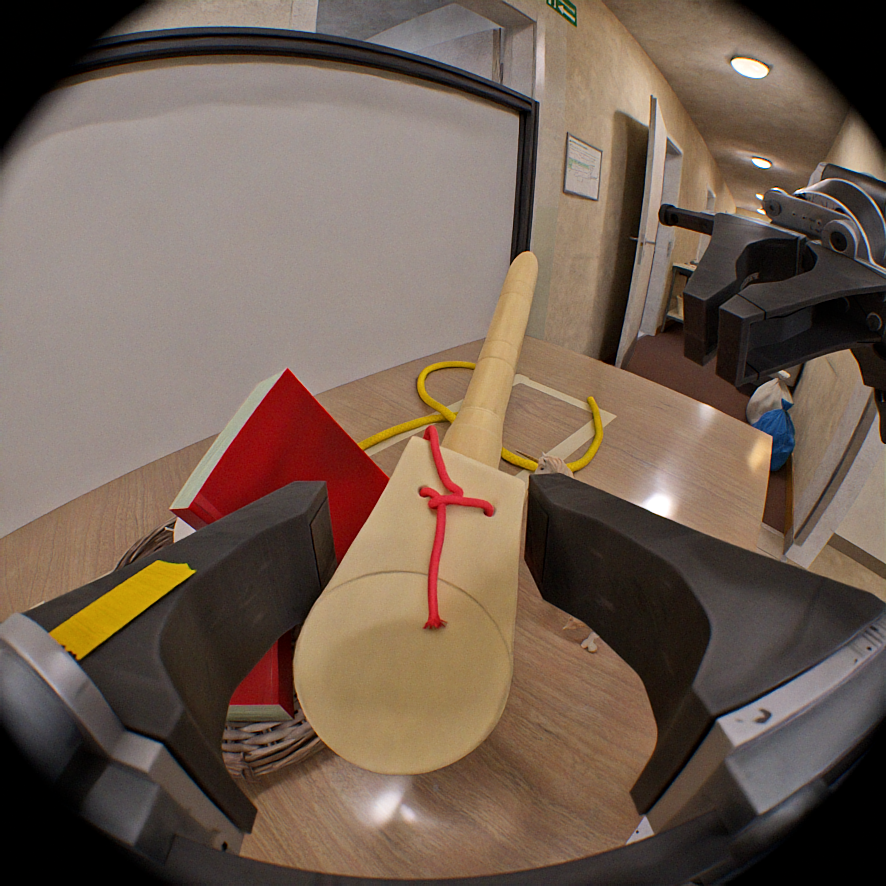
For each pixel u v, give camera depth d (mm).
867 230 77
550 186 1530
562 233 1758
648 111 1939
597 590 73
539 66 1105
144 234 413
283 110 459
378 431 674
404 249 781
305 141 518
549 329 2041
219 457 229
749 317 82
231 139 431
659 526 67
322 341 742
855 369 1062
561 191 1606
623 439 680
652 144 1702
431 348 974
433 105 638
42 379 369
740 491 552
